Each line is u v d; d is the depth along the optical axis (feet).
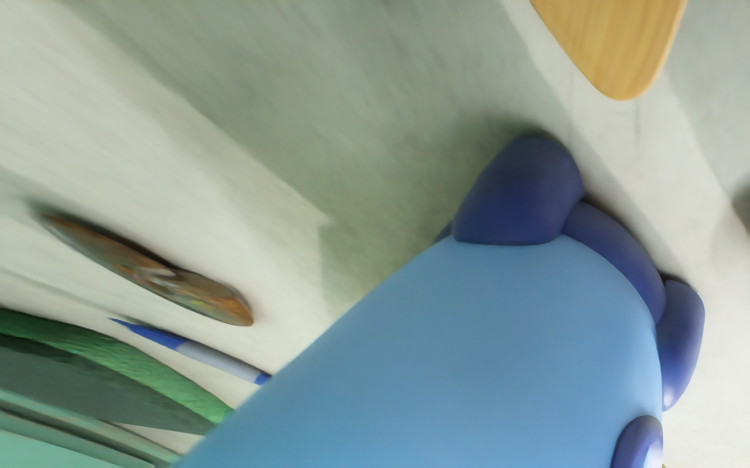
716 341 0.715
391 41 0.492
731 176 0.511
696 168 0.511
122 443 1.420
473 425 0.298
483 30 0.462
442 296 0.364
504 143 0.526
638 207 0.563
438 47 0.481
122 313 0.962
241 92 0.577
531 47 0.459
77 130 0.688
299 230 0.690
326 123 0.564
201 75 0.582
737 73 0.441
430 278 0.386
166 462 1.510
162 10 0.557
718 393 0.809
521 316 0.370
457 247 0.430
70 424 1.350
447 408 0.297
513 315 0.367
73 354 1.009
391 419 0.284
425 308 0.352
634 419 0.413
